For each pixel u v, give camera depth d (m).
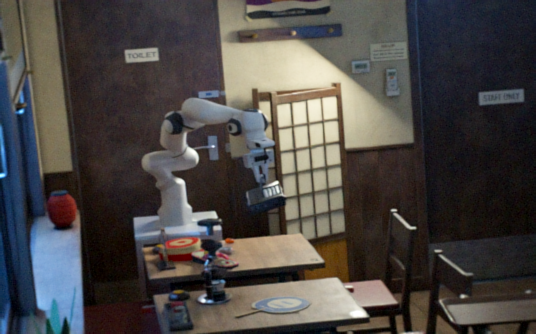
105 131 6.623
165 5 6.536
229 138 6.725
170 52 6.588
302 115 6.572
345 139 6.818
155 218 6.162
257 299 4.797
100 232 6.728
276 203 5.282
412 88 6.806
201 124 5.709
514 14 6.876
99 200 6.692
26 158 5.491
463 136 6.975
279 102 6.466
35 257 4.814
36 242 5.060
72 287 4.358
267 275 5.320
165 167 5.900
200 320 4.576
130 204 6.721
